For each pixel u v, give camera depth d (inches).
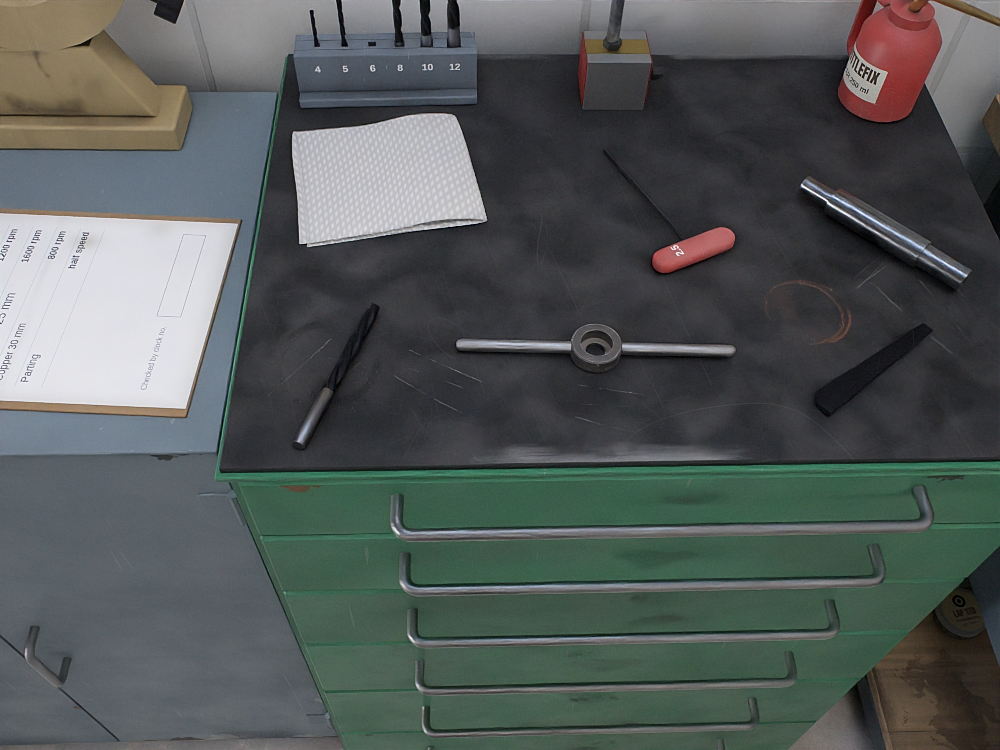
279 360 28.72
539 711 45.80
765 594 34.68
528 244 31.85
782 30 38.68
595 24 38.18
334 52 34.63
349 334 29.38
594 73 34.75
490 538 26.93
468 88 36.05
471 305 30.20
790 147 35.11
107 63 34.55
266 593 38.23
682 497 28.32
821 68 38.01
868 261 31.77
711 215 32.88
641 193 33.18
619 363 28.97
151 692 47.95
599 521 29.44
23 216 34.60
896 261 31.80
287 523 28.88
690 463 26.98
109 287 32.68
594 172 34.04
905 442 27.52
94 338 31.35
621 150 34.78
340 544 30.18
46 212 34.76
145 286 32.75
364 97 35.61
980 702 54.94
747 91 37.02
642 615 35.99
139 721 51.93
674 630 37.40
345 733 48.01
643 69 34.67
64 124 36.07
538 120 35.67
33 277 32.87
